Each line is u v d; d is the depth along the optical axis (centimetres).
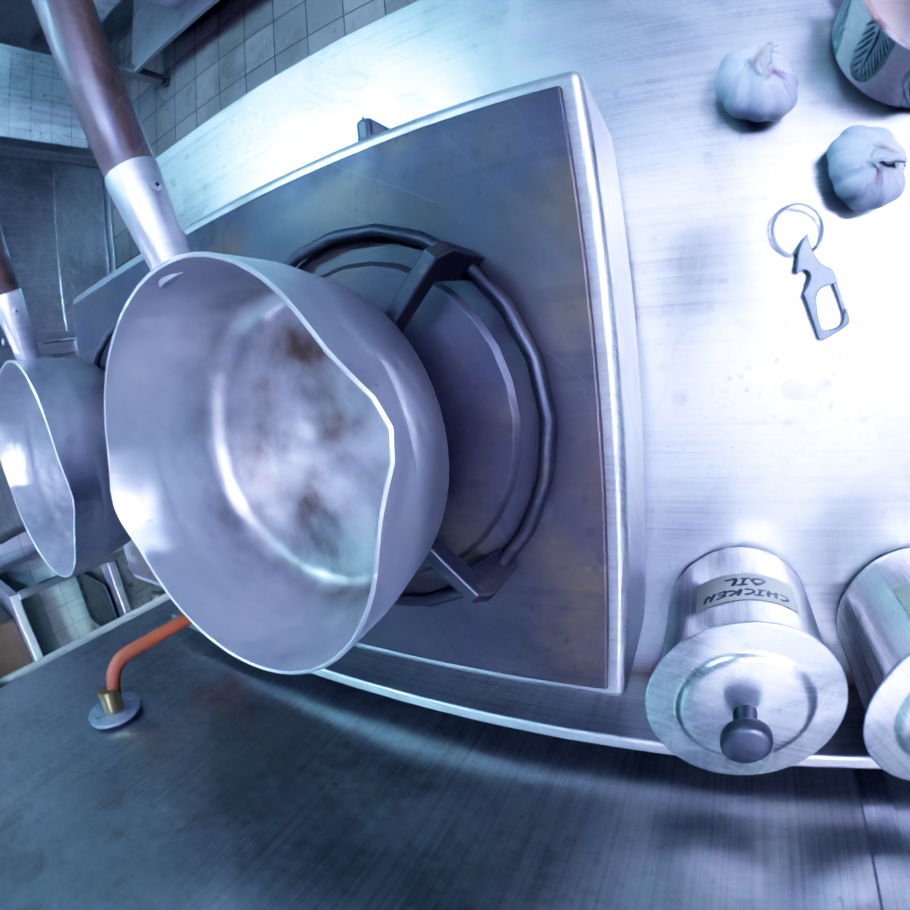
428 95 32.8
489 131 20.7
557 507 24.1
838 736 25.1
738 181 25.7
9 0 76.9
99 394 30.1
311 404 23.6
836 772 25.3
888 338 24.0
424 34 31.4
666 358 30.8
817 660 20.3
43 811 26.5
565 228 20.5
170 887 22.3
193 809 29.2
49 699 41.2
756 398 28.8
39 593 156.9
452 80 31.7
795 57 21.6
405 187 23.3
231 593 24.1
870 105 20.5
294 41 121.3
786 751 21.9
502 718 34.5
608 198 21.8
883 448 25.6
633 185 28.7
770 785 26.1
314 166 25.8
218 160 43.7
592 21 26.3
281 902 22.2
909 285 22.6
